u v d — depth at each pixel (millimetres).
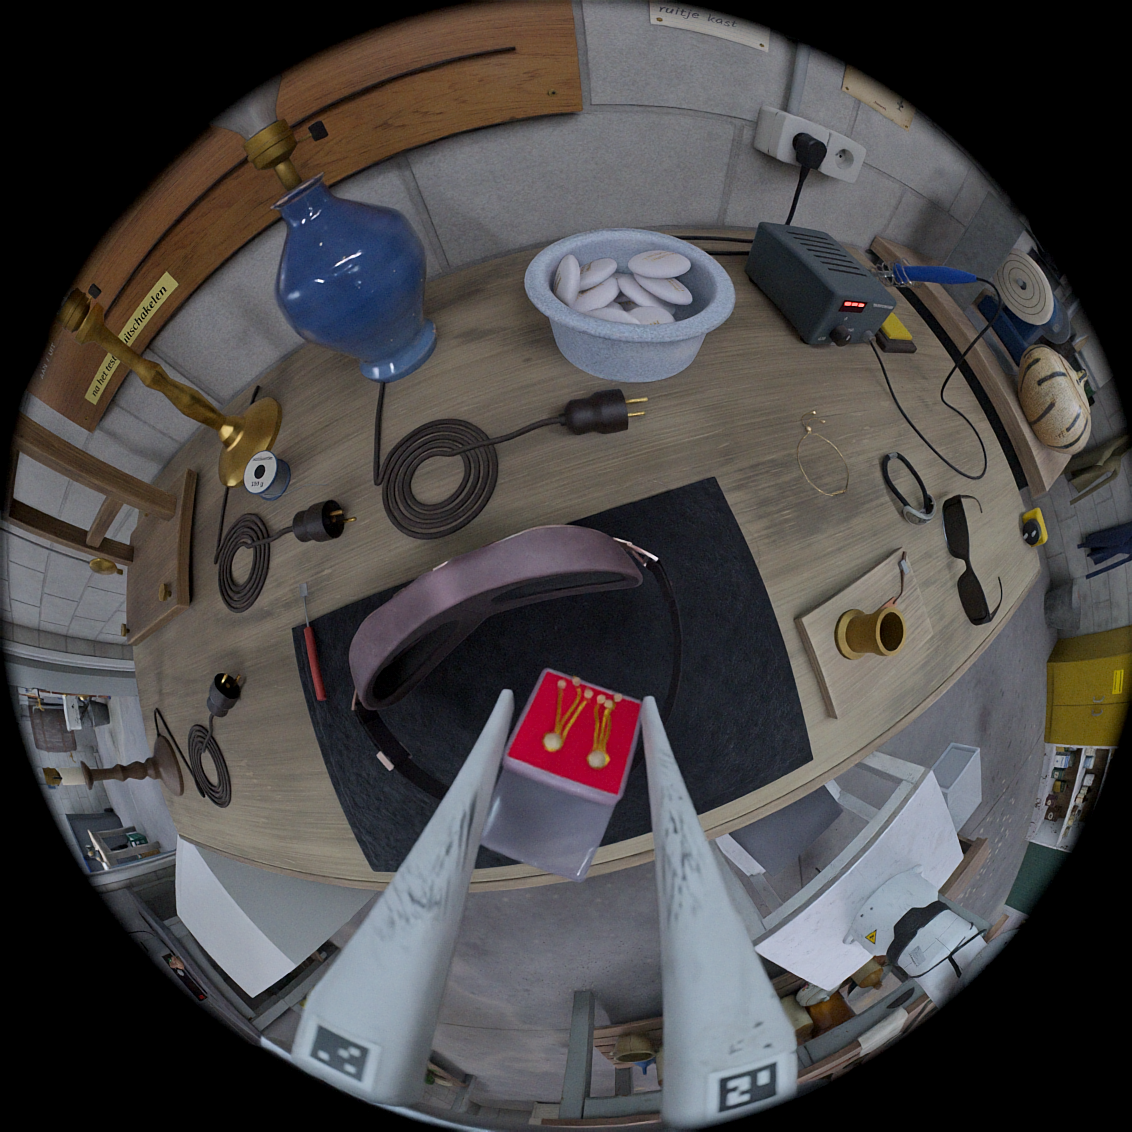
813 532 261
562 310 231
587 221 327
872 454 270
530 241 343
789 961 256
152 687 279
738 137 184
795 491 269
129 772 161
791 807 675
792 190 258
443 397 309
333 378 332
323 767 250
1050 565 838
